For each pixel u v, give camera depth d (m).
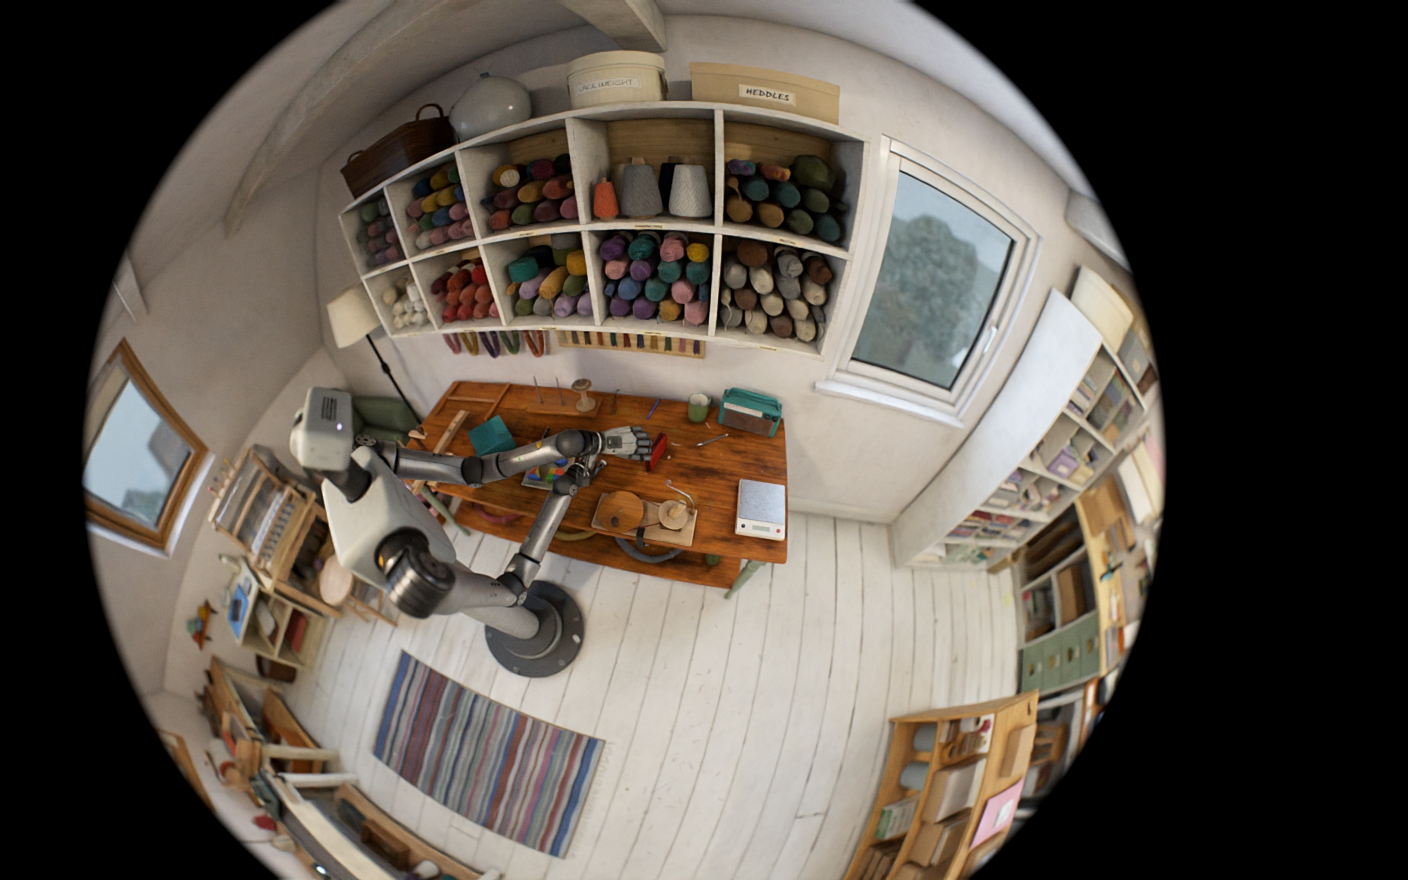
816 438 1.391
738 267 0.746
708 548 1.027
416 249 0.838
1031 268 0.324
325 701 1.143
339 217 0.663
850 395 1.111
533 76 0.464
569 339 1.319
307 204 0.719
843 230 0.552
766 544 1.011
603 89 0.387
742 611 1.546
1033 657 0.586
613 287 0.881
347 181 0.560
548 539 0.881
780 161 0.580
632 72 0.349
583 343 1.320
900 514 1.605
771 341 0.847
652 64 0.337
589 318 0.976
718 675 1.359
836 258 0.628
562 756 1.140
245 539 1.094
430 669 1.406
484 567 1.801
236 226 0.340
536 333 1.265
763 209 0.582
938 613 1.261
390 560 0.474
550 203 0.696
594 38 0.342
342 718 1.099
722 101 0.376
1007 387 0.686
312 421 0.360
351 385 2.068
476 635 1.550
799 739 1.066
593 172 0.635
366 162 0.515
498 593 0.703
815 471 1.566
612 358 1.364
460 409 1.536
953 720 0.556
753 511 1.056
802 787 0.878
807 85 0.268
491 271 0.851
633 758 1.129
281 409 1.449
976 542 1.081
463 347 1.500
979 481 0.885
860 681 1.177
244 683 0.783
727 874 0.583
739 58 0.337
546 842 0.791
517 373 1.569
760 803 0.872
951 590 1.316
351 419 0.447
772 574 1.645
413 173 0.622
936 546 1.313
